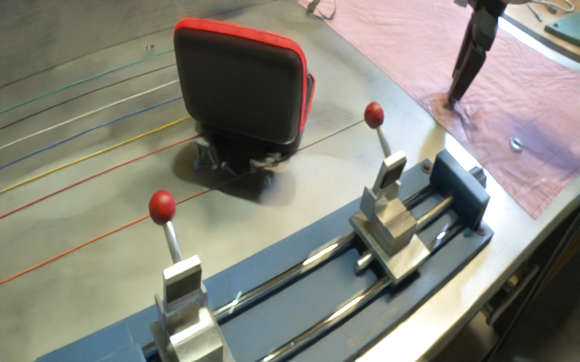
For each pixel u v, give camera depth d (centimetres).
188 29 48.6
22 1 69.1
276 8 91.6
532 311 136.8
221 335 38.6
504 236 48.7
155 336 38.6
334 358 39.0
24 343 41.8
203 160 59.5
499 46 84.7
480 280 44.7
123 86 72.3
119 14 79.4
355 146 60.9
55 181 57.6
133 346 31.0
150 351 38.9
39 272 47.7
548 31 91.8
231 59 47.8
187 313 40.2
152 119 65.9
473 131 63.2
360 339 40.0
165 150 61.1
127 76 74.3
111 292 46.0
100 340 36.5
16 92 73.1
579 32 88.8
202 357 35.0
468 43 66.5
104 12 77.8
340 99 68.7
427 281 43.8
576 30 89.6
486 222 50.5
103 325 43.4
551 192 53.5
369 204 44.7
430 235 48.0
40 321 43.5
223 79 50.5
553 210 51.2
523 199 52.8
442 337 40.7
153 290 46.2
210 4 87.4
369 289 42.2
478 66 58.2
